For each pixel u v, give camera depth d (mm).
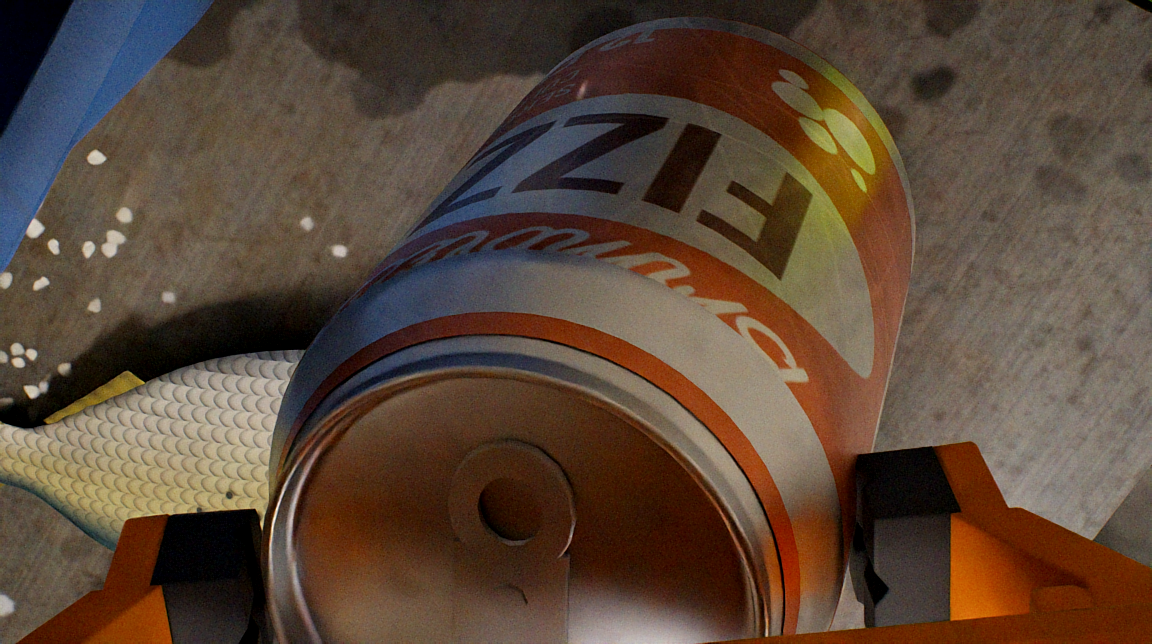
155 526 214
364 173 551
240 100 549
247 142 552
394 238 556
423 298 201
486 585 200
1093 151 530
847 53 529
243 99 549
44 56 344
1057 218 536
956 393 553
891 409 556
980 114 530
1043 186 534
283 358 548
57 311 572
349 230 556
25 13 525
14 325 575
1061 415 552
